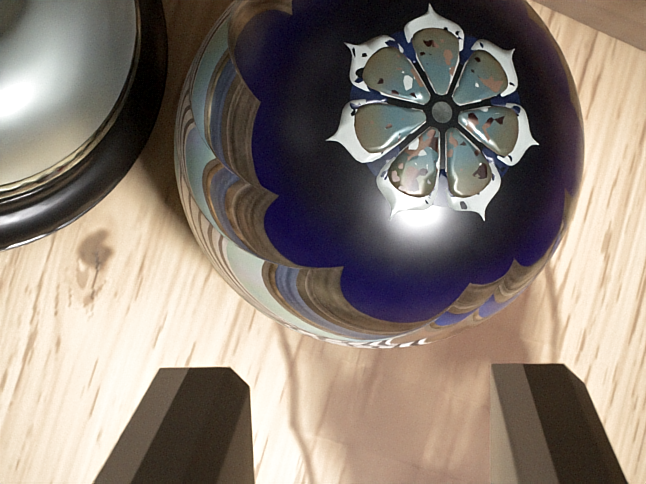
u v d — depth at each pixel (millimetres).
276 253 249
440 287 251
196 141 255
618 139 328
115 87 268
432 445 307
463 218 246
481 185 246
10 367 285
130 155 290
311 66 244
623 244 325
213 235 258
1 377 285
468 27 250
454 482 307
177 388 139
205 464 121
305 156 242
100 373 290
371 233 244
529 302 316
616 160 327
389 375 306
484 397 311
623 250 325
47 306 288
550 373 140
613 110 328
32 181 270
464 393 310
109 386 290
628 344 323
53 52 254
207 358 296
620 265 324
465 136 245
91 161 285
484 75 248
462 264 250
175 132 269
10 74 251
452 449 308
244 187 247
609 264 324
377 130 241
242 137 247
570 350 319
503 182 248
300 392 301
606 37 329
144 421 130
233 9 260
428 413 307
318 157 242
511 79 250
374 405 304
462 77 246
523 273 260
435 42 246
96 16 259
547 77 257
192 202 261
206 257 298
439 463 307
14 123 254
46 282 289
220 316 298
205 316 297
